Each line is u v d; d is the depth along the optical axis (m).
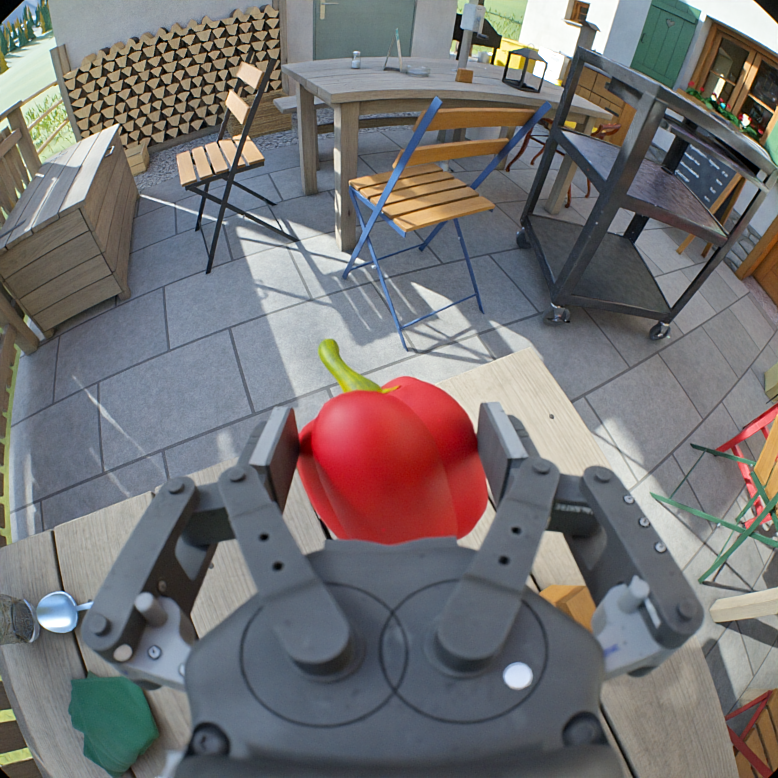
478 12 0.931
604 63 0.710
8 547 0.240
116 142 1.368
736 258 1.997
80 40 1.122
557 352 1.393
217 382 1.213
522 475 0.098
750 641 0.778
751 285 2.052
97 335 1.278
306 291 1.445
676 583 0.059
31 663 0.183
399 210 1.021
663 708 0.214
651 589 0.060
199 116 2.127
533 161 2.280
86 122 1.600
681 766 0.165
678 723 0.200
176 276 1.461
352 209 1.405
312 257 1.551
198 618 0.253
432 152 0.833
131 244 1.581
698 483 1.143
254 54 1.893
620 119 2.039
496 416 0.127
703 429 1.274
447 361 1.324
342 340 1.335
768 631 0.782
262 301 1.406
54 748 0.136
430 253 1.618
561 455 0.356
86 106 1.493
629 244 1.566
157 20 1.378
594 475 0.095
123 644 0.052
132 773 0.156
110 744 0.156
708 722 0.190
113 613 0.056
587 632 0.056
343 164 1.203
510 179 2.117
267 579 0.065
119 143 1.427
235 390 1.203
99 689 0.190
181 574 0.081
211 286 1.436
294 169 1.975
